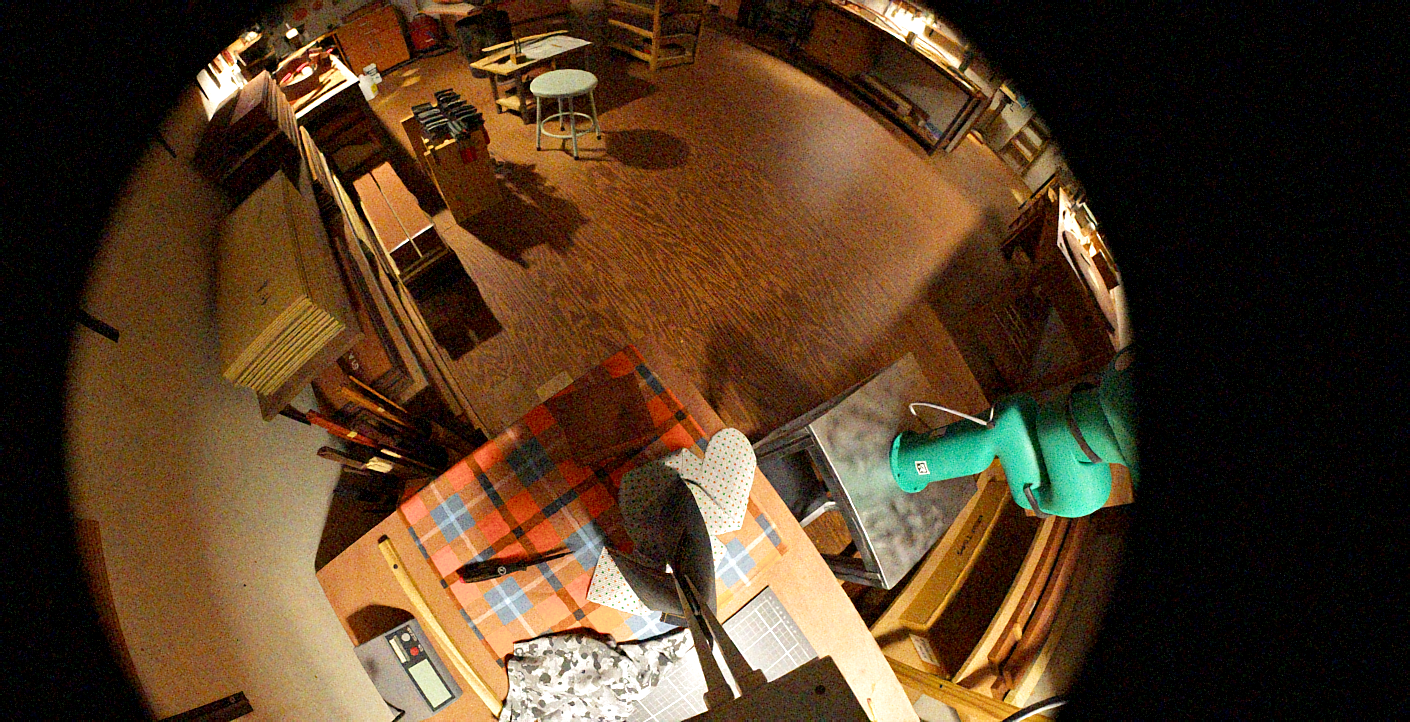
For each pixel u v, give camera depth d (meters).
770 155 1.838
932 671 0.667
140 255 0.265
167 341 0.323
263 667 0.258
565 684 0.390
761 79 2.160
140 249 0.264
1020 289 1.013
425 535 0.464
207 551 0.277
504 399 1.035
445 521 0.469
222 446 0.392
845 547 1.297
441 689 0.384
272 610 0.331
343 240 0.986
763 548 0.457
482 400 1.455
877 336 1.523
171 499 0.252
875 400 0.606
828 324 1.533
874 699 0.391
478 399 1.456
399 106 2.103
